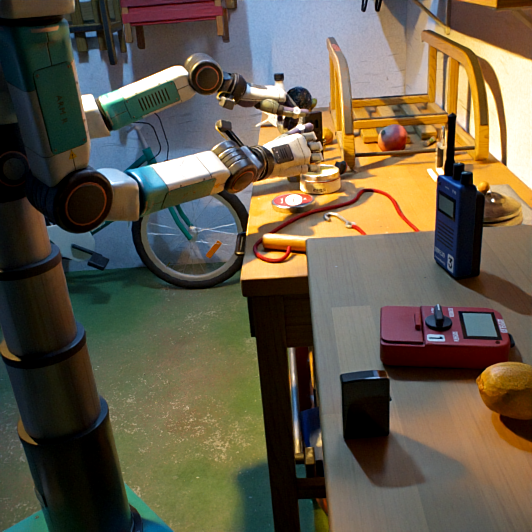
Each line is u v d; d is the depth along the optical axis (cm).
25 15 74.7
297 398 167.8
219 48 266.4
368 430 51.0
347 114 147.1
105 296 284.0
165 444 191.4
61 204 89.2
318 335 66.1
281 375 111.2
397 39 263.5
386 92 272.7
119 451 190.2
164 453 187.9
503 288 72.1
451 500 44.9
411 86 258.1
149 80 128.5
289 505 124.0
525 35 132.1
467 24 173.6
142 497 172.6
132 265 309.8
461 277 74.6
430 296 71.7
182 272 300.7
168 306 270.9
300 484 123.9
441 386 56.7
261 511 165.0
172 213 263.2
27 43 76.9
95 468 118.2
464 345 57.7
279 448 118.1
